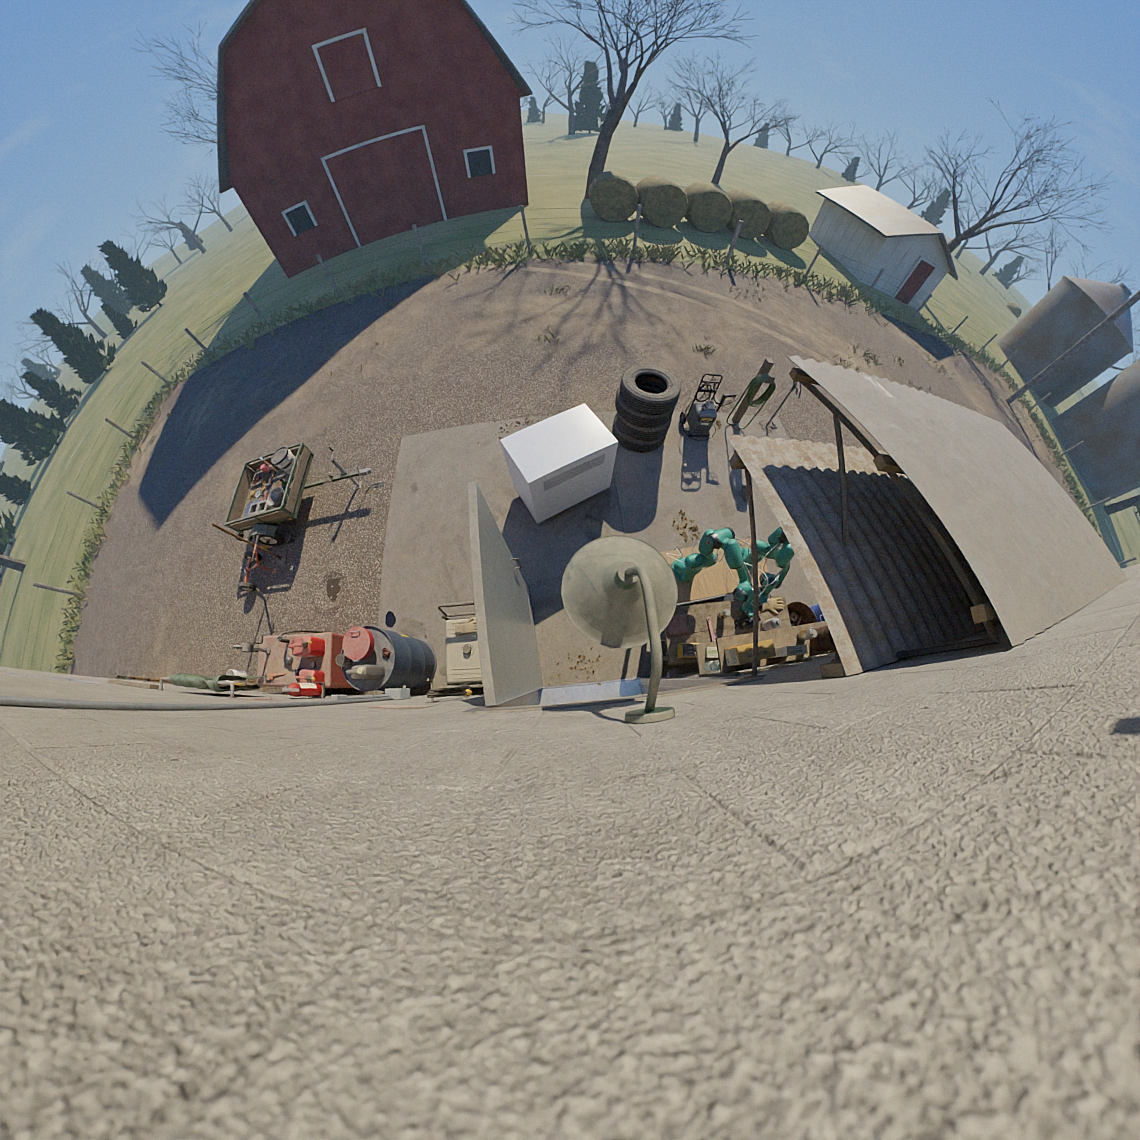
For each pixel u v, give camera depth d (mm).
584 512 3695
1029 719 115
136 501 4139
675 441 4002
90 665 2995
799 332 5064
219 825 129
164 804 125
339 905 95
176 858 79
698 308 5098
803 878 96
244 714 757
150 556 3684
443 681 3178
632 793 249
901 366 5060
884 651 663
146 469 4425
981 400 5191
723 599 3254
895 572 786
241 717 683
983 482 560
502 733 630
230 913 64
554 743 502
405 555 3565
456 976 67
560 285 5299
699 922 88
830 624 719
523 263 5713
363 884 114
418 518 3698
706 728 466
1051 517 518
